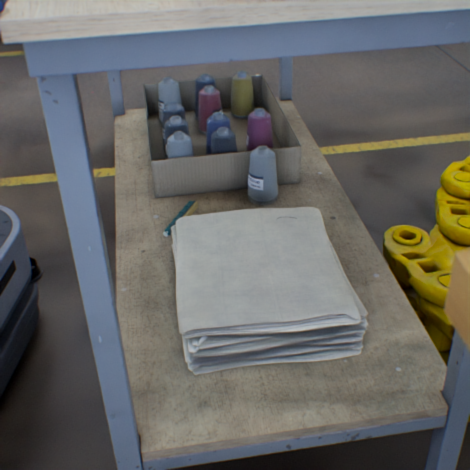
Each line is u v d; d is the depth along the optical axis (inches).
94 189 25.40
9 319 49.59
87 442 45.30
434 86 96.96
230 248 44.27
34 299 52.01
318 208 53.37
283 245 44.21
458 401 35.71
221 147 54.96
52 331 54.76
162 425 35.49
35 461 44.11
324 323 38.08
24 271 50.11
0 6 121.29
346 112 90.03
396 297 43.85
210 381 38.04
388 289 44.57
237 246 44.41
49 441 45.45
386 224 66.83
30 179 76.57
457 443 37.84
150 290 45.13
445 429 37.03
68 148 23.90
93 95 97.42
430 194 71.49
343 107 91.46
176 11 20.12
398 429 36.45
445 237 52.69
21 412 47.65
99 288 27.61
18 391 49.34
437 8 21.41
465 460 43.32
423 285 46.13
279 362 39.07
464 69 102.40
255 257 43.37
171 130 56.98
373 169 76.47
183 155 54.73
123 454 33.69
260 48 21.68
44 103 22.82
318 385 37.58
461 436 37.53
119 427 32.52
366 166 77.12
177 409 36.38
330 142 82.56
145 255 48.56
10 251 47.54
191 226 46.59
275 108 63.34
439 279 46.09
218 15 20.40
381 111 90.01
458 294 12.69
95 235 26.13
